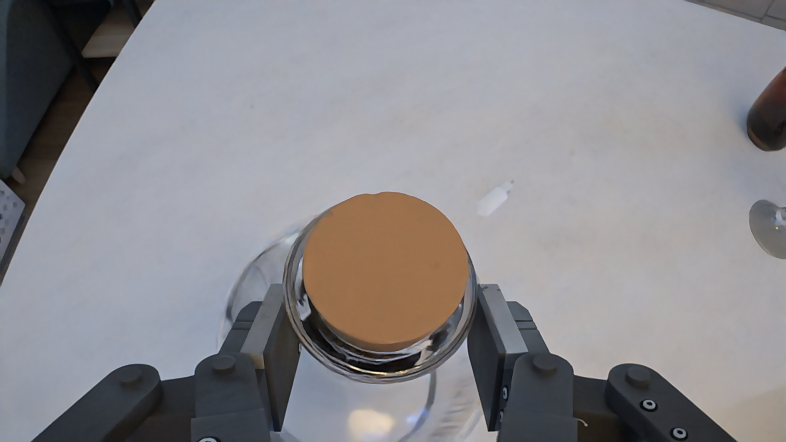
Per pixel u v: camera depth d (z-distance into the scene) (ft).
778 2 2.870
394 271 0.373
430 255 0.381
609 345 1.402
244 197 1.643
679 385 1.335
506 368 0.346
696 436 0.243
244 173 1.688
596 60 1.966
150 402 0.285
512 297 1.477
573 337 1.416
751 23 2.191
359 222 0.390
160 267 1.521
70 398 1.310
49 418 1.276
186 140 1.761
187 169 1.699
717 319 1.429
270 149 1.735
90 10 5.538
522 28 2.049
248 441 0.230
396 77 1.897
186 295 1.478
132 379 0.287
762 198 1.650
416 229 0.390
